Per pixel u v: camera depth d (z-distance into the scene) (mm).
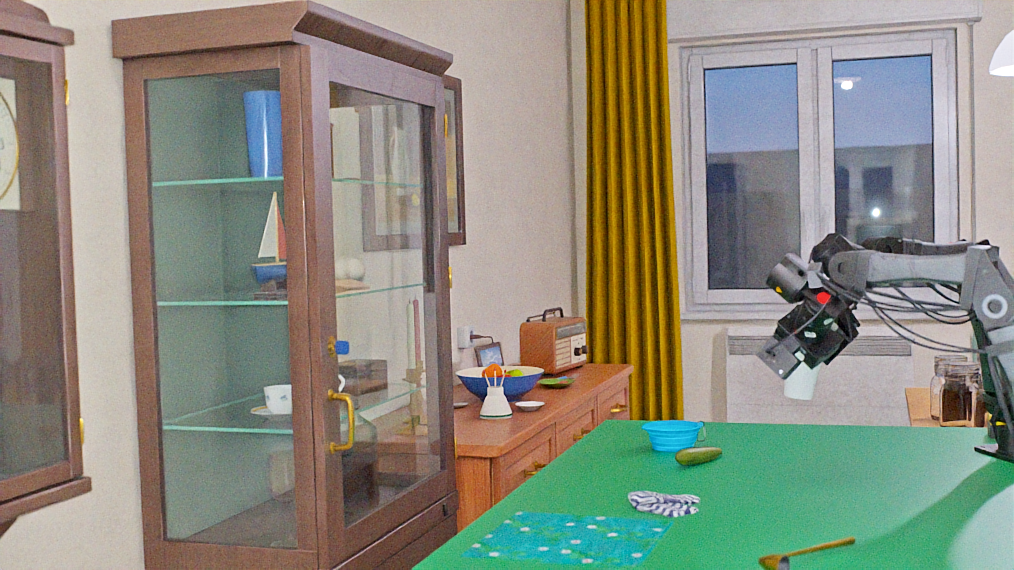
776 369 2030
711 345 5240
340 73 2119
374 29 2233
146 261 2130
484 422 3048
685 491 2185
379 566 2256
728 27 5012
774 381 5071
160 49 2063
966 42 4840
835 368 4987
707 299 5292
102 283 2089
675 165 5248
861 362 4953
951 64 4932
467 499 2770
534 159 4757
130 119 2125
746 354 5161
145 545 2164
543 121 4894
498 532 1926
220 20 2022
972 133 4820
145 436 2151
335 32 2107
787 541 1822
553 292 5010
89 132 2058
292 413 2052
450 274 2642
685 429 2554
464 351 3923
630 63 5131
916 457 2424
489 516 2038
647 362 5148
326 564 2050
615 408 3983
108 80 2111
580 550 1805
